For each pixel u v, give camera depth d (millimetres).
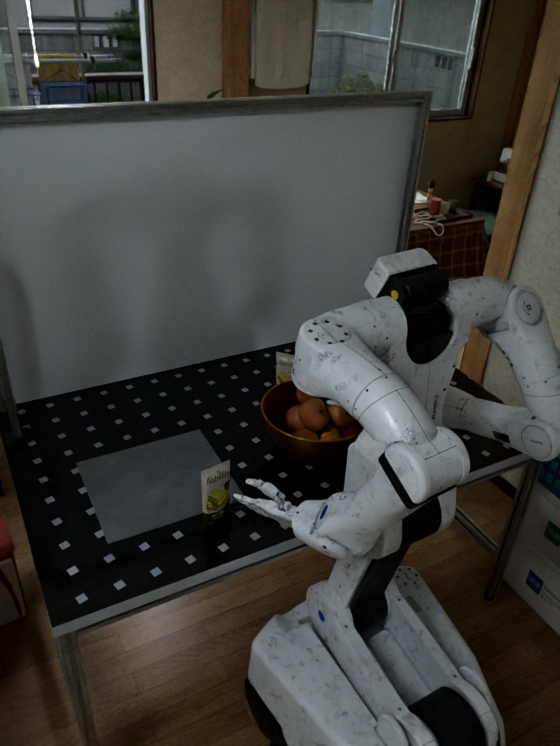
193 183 1808
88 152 1633
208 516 1464
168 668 1971
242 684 1938
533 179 2237
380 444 1256
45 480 1623
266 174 1901
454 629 1698
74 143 1606
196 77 4164
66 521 1509
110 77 5405
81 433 1789
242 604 2180
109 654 2001
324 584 1634
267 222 1985
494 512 2612
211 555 1443
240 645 2049
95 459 1694
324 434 1741
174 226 1846
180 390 1991
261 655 1614
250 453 1750
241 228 1953
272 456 1744
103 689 1904
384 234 2232
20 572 2250
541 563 2134
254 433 1826
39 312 1784
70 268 1763
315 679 1559
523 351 1240
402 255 1172
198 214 1862
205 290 2003
